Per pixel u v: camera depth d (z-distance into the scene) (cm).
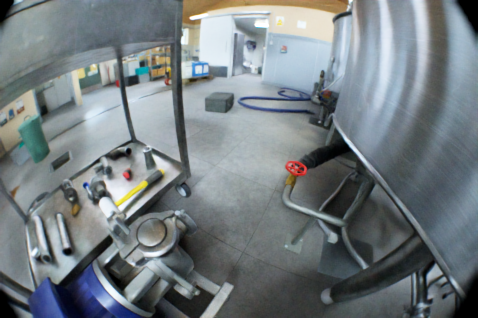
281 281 43.6
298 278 44.0
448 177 6.4
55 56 10.6
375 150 21.9
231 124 151.7
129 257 12.4
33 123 58.5
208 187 81.8
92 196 44.2
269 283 43.2
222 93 192.4
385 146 19.3
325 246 54.1
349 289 24.7
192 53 887.4
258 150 115.5
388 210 66.8
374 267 20.8
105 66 450.1
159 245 14.5
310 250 53.6
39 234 19.3
